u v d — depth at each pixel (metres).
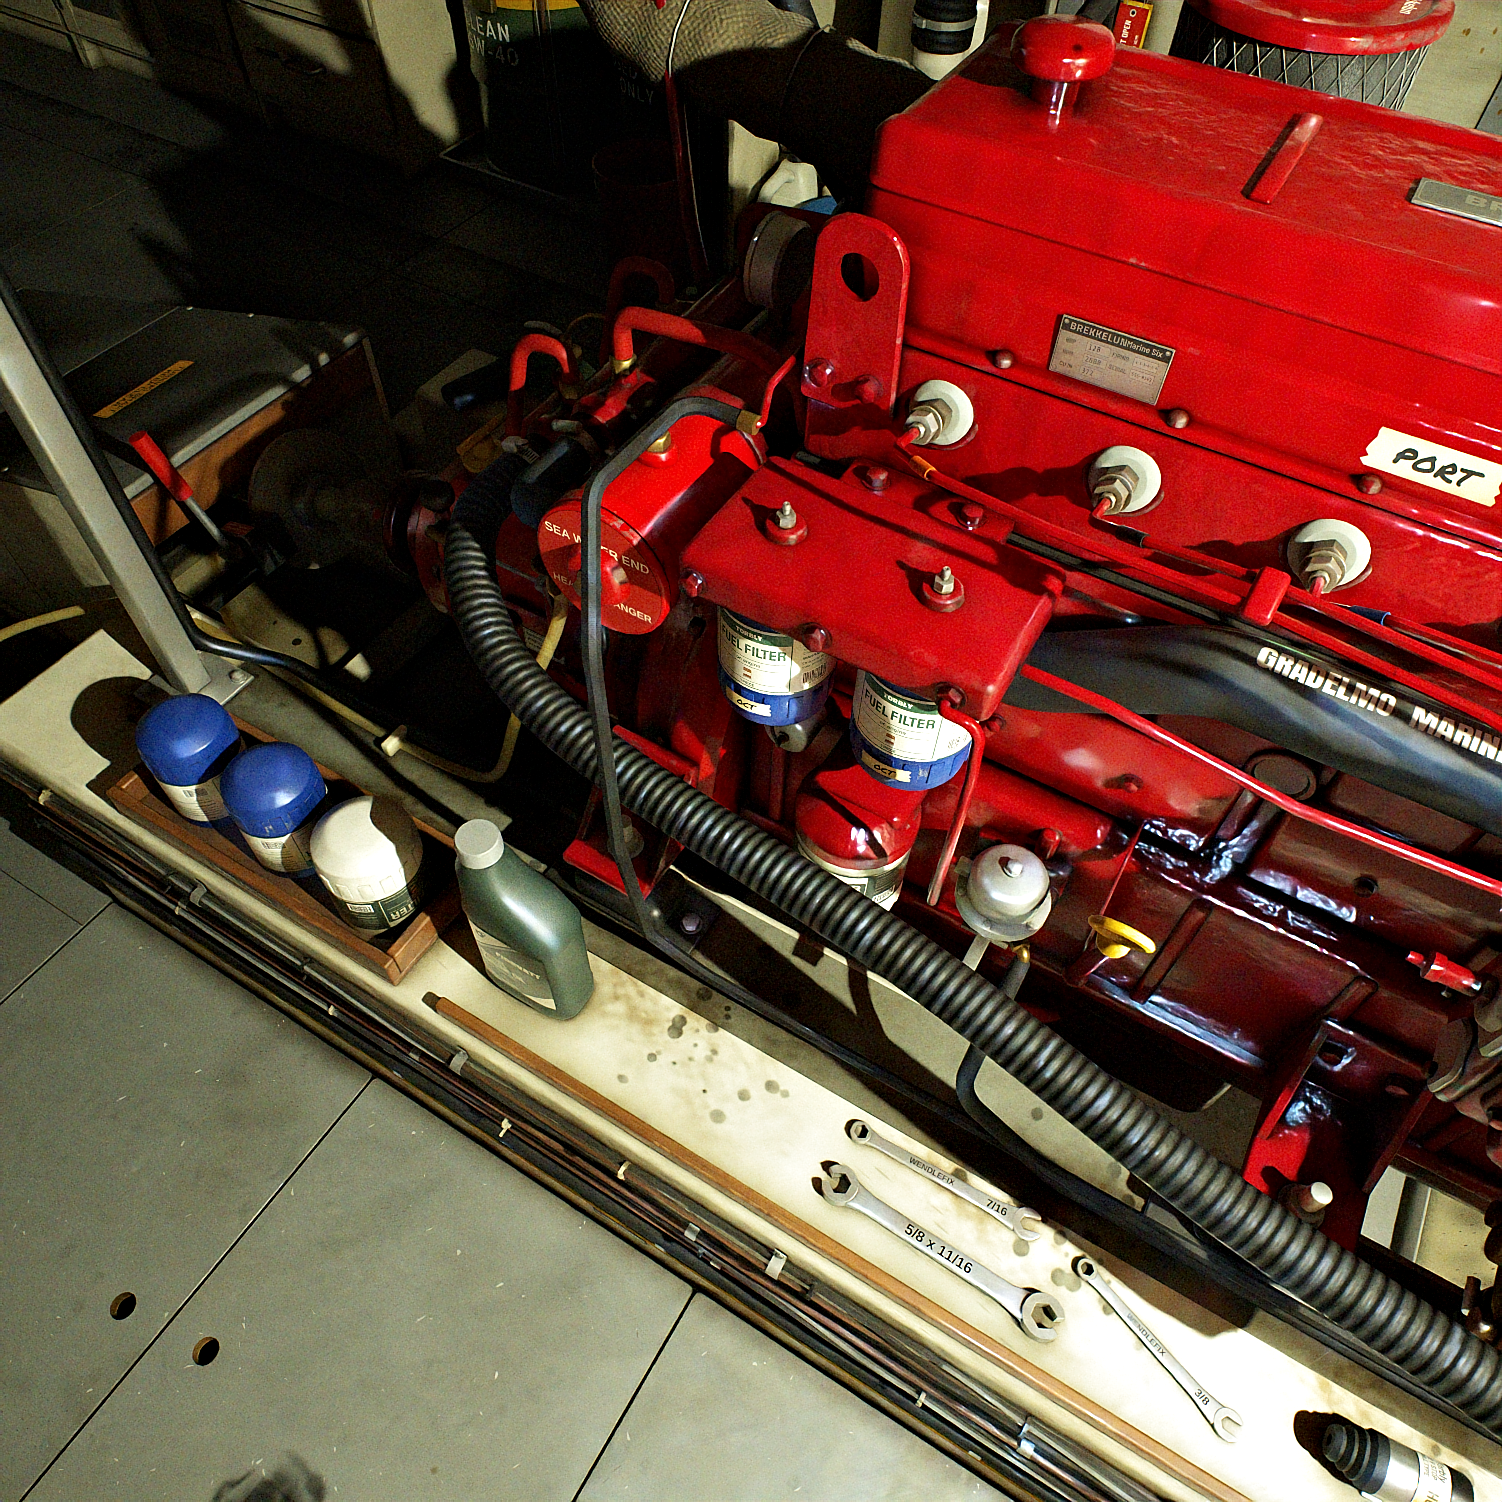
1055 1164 0.922
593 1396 1.169
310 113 2.749
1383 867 0.759
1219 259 0.586
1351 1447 0.796
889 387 0.709
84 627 1.667
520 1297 1.225
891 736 0.731
